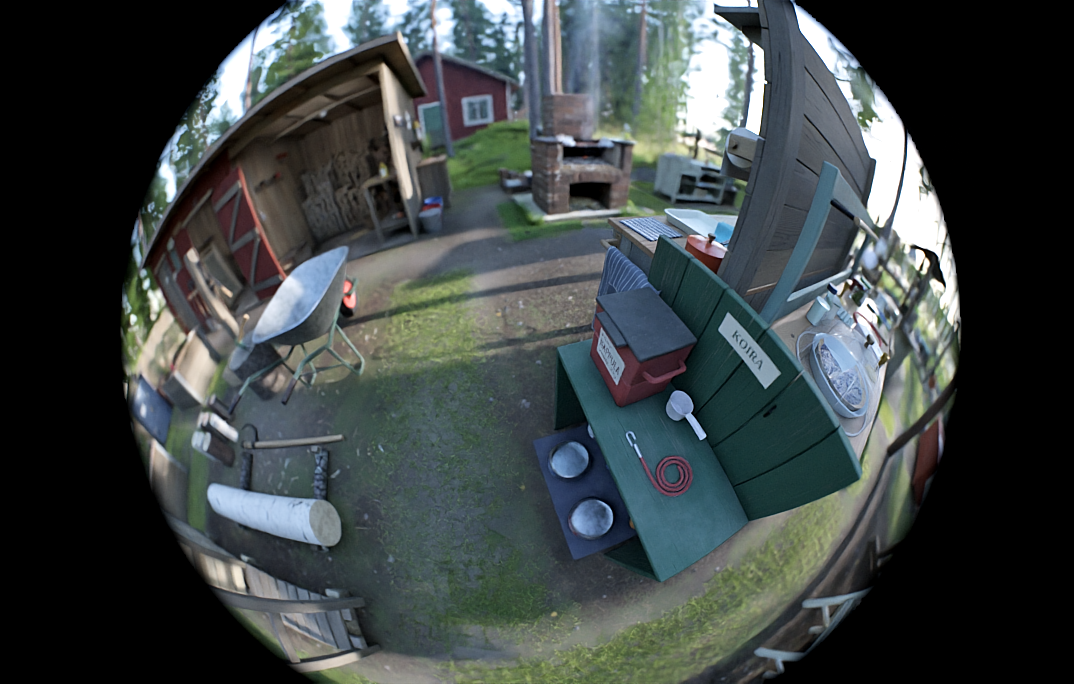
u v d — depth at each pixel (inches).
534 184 120.62
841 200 8.40
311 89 38.01
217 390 46.11
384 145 115.37
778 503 11.07
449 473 40.92
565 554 30.83
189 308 53.53
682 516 15.88
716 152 178.27
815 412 9.11
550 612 23.26
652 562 13.52
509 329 65.95
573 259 89.31
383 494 36.61
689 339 18.78
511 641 18.84
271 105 29.37
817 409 8.97
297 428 43.57
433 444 44.78
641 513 16.70
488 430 47.19
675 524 15.51
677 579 24.68
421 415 49.14
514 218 119.26
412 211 103.59
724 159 15.35
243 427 38.89
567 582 27.21
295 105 38.73
